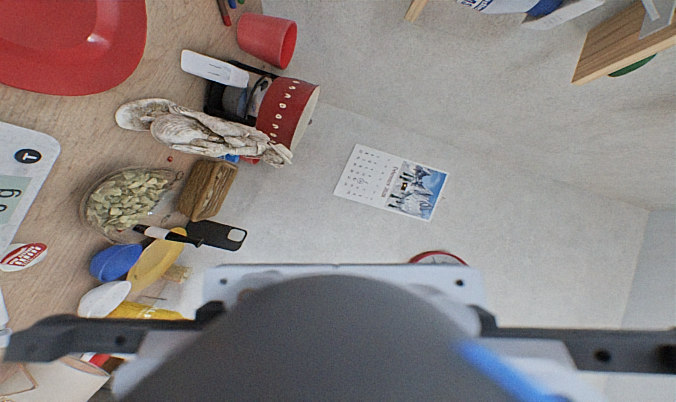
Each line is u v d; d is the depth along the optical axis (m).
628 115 0.512
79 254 0.321
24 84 0.171
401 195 0.823
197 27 0.332
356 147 0.817
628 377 0.830
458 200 0.858
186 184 0.513
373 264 0.075
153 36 0.273
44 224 0.254
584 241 0.914
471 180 0.872
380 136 0.839
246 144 0.321
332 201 0.795
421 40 0.468
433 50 0.483
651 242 0.926
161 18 0.272
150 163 0.373
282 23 0.412
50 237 0.268
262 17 0.416
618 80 0.438
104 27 0.212
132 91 0.281
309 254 0.769
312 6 0.459
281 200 0.772
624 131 0.563
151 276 0.537
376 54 0.536
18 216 0.210
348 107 0.806
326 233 0.782
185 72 0.352
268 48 0.433
